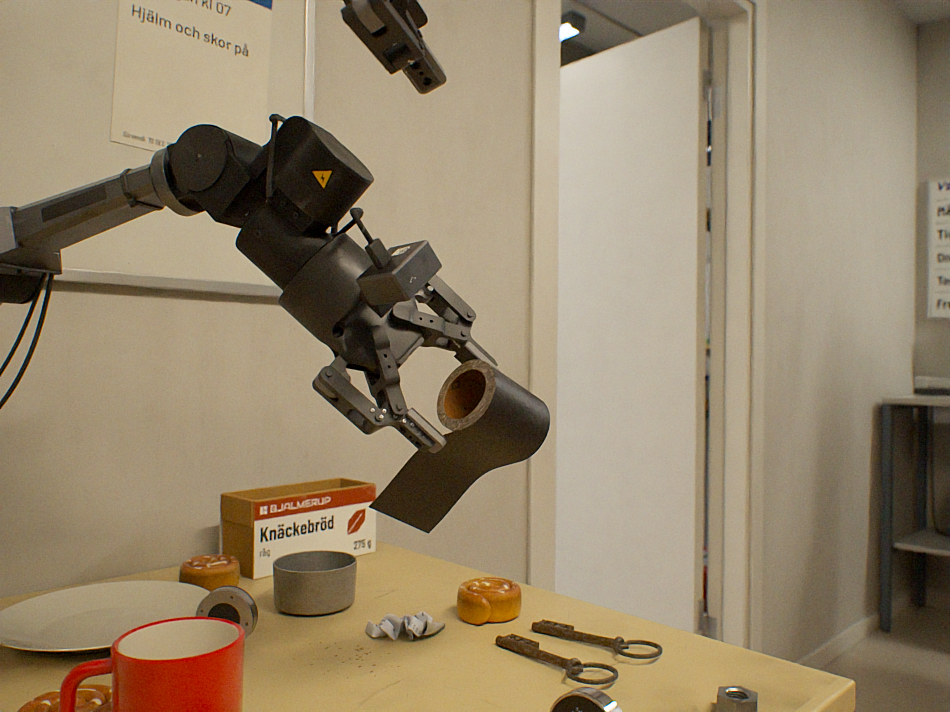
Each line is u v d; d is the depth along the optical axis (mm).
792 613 2395
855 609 2781
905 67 3166
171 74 998
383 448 1261
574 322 2573
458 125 1378
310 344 1163
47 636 736
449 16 1361
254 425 1098
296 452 1146
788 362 2366
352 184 545
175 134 1002
